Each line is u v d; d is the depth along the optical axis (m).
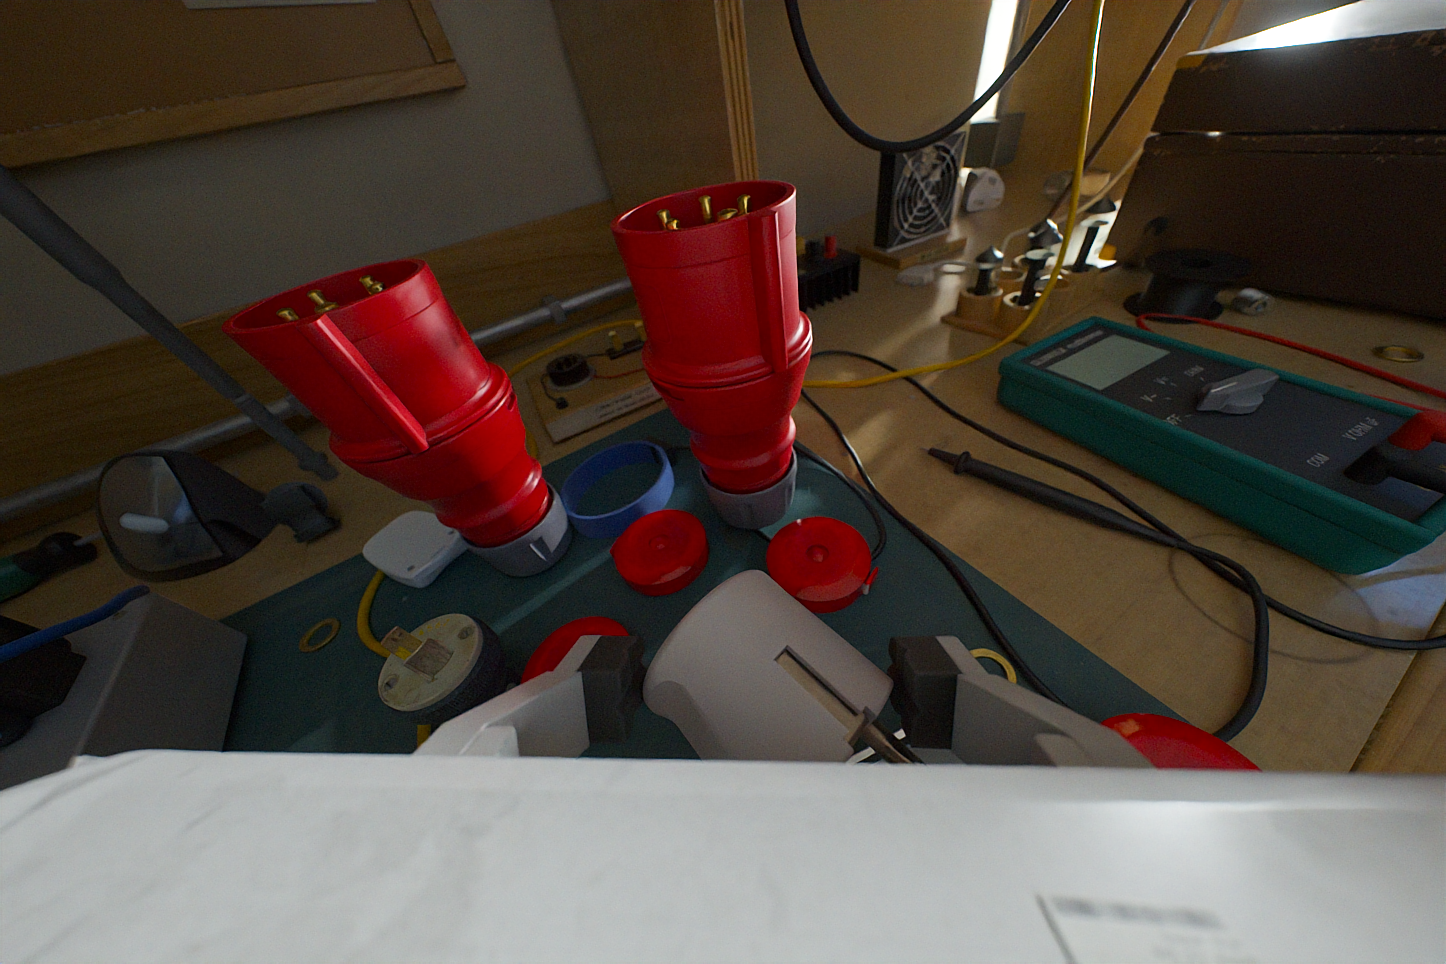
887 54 0.574
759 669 0.087
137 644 0.182
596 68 0.361
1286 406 0.208
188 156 0.324
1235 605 0.178
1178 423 0.211
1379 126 0.262
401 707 0.149
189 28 0.292
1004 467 0.251
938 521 0.230
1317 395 0.210
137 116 0.296
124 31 0.280
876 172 0.663
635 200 0.423
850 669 0.090
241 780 0.053
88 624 0.157
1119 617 0.181
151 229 0.332
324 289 0.167
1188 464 0.205
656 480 0.285
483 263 0.432
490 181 0.425
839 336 0.395
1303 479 0.174
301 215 0.370
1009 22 0.649
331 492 0.337
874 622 0.193
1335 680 0.154
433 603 0.239
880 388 0.326
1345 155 0.277
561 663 0.091
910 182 0.468
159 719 0.174
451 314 0.164
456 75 0.365
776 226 0.122
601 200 0.465
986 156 0.683
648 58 0.294
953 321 0.374
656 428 0.328
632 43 0.301
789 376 0.161
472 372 0.170
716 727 0.086
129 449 0.367
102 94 0.287
